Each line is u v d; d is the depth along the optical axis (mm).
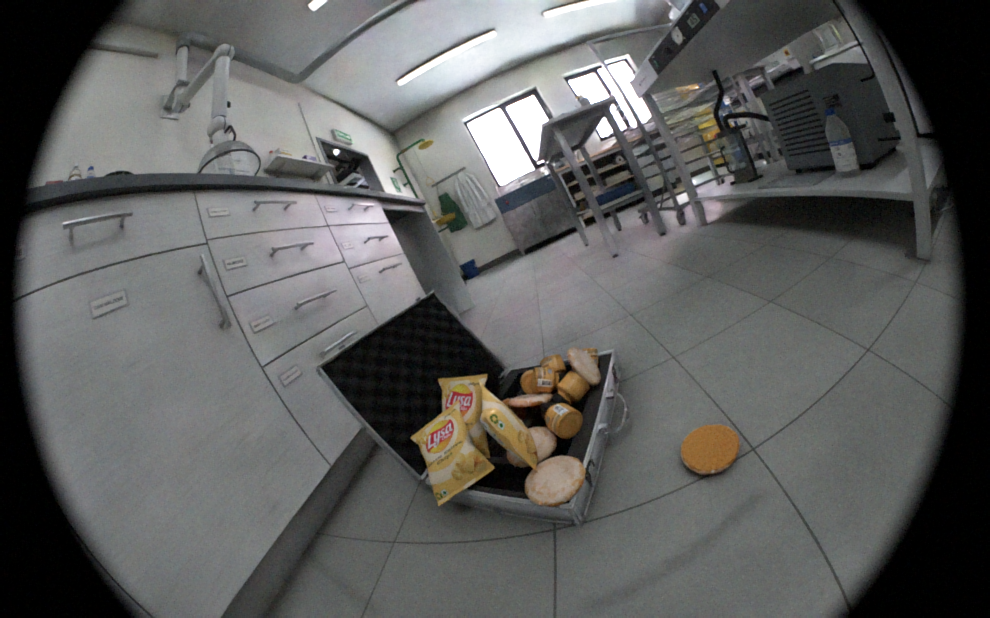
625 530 258
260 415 439
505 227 4572
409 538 384
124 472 119
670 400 427
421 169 4477
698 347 503
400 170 4022
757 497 182
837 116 290
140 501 121
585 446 378
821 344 268
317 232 841
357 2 1406
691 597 130
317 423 570
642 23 2967
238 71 1195
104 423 118
